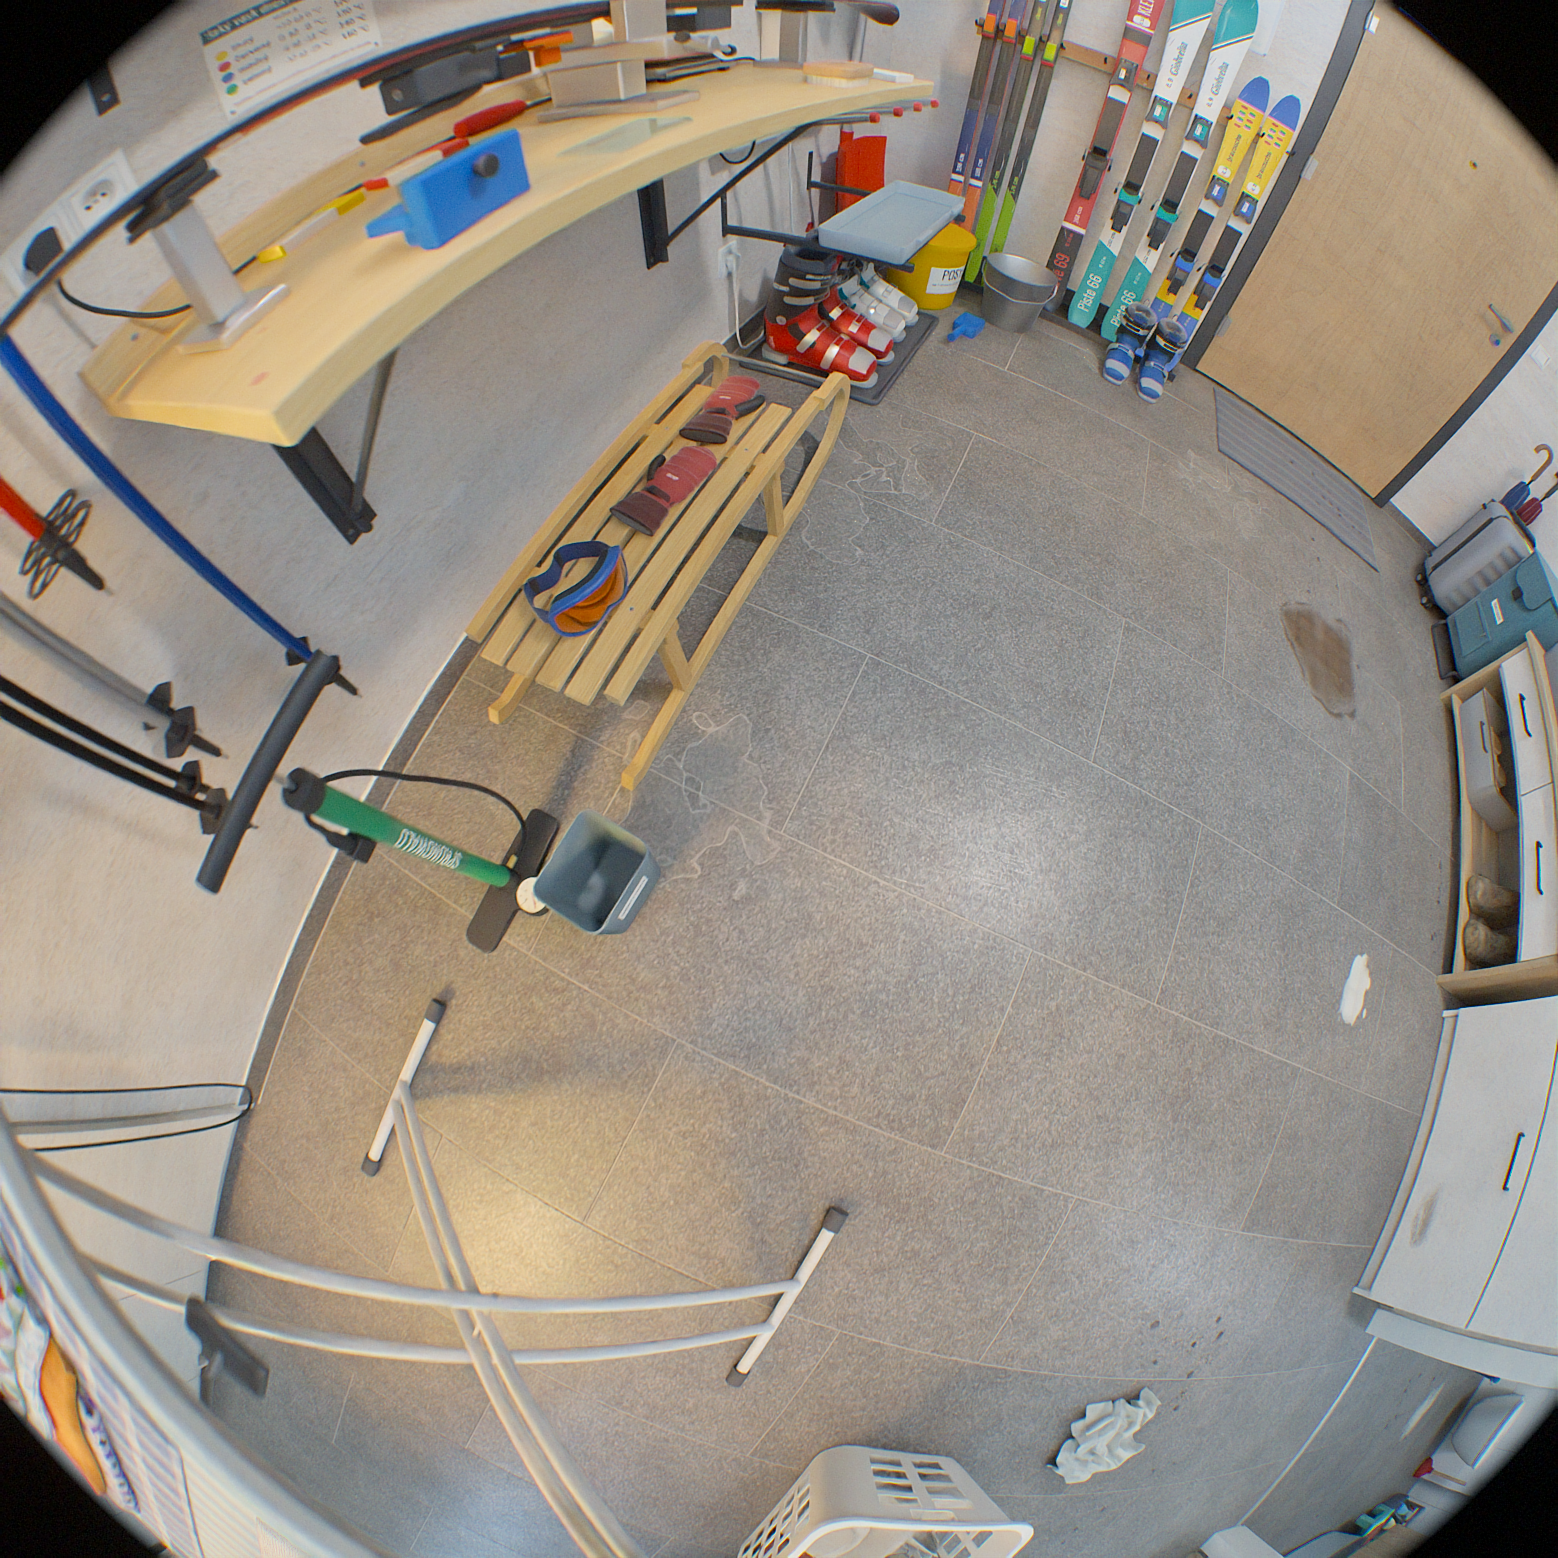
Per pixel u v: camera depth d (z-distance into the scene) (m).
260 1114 0.781
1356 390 1.133
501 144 0.192
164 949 0.542
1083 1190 0.812
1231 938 0.947
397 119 0.189
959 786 1.023
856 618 1.116
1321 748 1.080
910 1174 0.828
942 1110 0.861
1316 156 0.518
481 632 0.836
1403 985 0.904
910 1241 0.791
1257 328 1.219
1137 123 0.806
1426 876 0.988
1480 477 0.953
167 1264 0.465
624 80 0.299
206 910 0.620
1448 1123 0.673
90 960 0.402
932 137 1.175
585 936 0.930
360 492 0.559
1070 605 1.148
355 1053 0.843
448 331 0.614
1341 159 0.461
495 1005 0.889
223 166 0.163
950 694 1.074
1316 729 1.094
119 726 0.407
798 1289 0.741
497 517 0.951
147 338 0.219
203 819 0.492
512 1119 0.833
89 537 0.285
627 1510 0.556
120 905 0.453
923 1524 0.398
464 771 1.006
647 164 0.268
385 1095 0.825
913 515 1.203
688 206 0.854
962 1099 0.867
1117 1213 0.795
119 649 0.378
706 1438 0.646
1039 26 0.586
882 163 1.225
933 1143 0.844
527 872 0.941
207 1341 0.107
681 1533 0.537
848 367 1.264
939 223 0.975
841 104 0.375
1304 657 1.154
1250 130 0.573
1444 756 1.102
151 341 0.226
